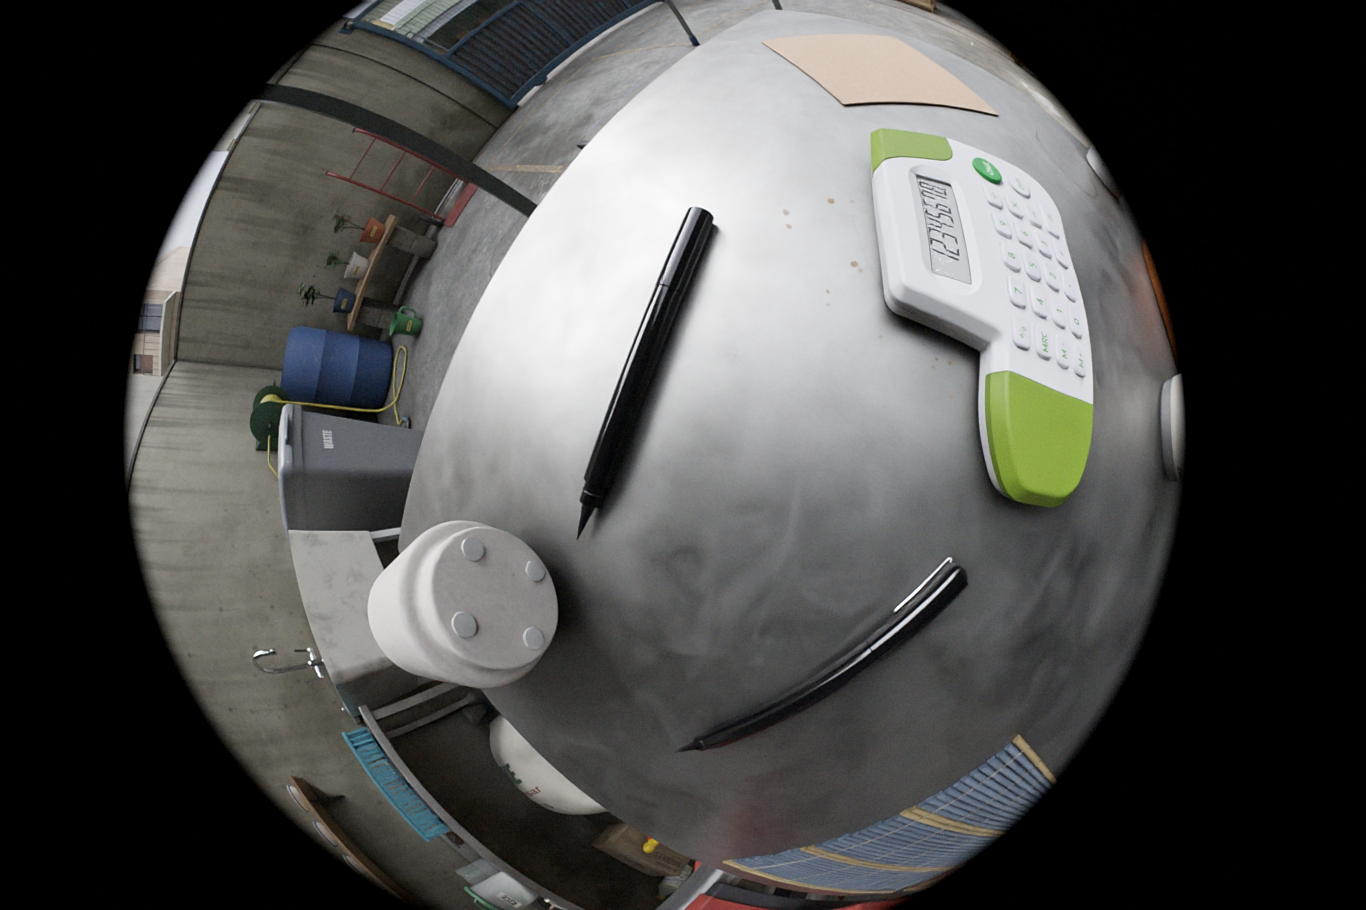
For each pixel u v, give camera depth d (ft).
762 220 0.365
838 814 0.235
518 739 2.299
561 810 1.819
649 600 0.424
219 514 1.683
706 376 0.399
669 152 0.431
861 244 0.308
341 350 5.056
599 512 0.463
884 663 0.276
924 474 0.280
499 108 4.999
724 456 0.386
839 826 0.222
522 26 2.775
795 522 0.346
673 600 0.408
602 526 0.461
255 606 1.581
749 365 0.375
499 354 0.582
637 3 3.245
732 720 0.341
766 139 0.354
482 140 5.560
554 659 0.507
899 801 0.186
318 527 2.798
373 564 2.567
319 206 3.403
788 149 0.340
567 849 1.617
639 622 0.430
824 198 0.324
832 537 0.325
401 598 0.296
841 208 0.315
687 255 0.379
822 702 0.305
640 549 0.432
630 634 0.436
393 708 1.611
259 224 2.077
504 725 2.436
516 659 0.334
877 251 0.299
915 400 0.287
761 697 0.343
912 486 0.286
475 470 0.606
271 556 2.366
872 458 0.309
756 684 0.349
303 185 2.578
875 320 0.306
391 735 1.886
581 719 0.482
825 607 0.321
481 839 1.245
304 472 2.383
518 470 0.543
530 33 3.138
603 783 0.461
